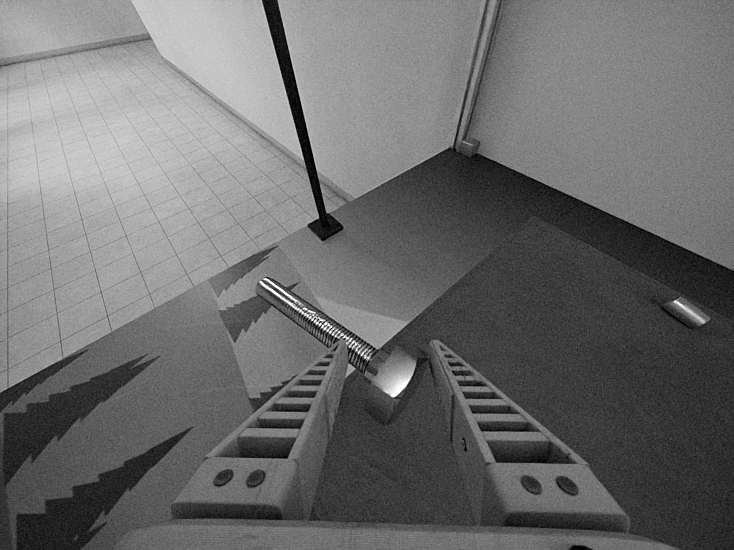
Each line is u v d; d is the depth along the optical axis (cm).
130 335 44.2
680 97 42.9
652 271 49.6
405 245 55.1
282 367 40.3
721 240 48.2
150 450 34.2
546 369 39.1
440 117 89.2
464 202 63.1
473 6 64.9
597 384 37.7
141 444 34.7
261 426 9.0
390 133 111.7
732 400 36.0
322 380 11.2
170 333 44.2
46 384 39.6
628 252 52.5
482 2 53.0
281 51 32.4
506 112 64.4
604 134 52.7
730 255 48.4
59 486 32.2
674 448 33.0
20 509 31.0
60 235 166.3
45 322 128.8
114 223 172.0
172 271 146.4
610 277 48.9
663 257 51.5
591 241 54.5
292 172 203.2
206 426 35.7
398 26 82.6
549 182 65.7
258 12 136.3
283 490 6.4
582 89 51.5
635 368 38.9
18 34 390.3
